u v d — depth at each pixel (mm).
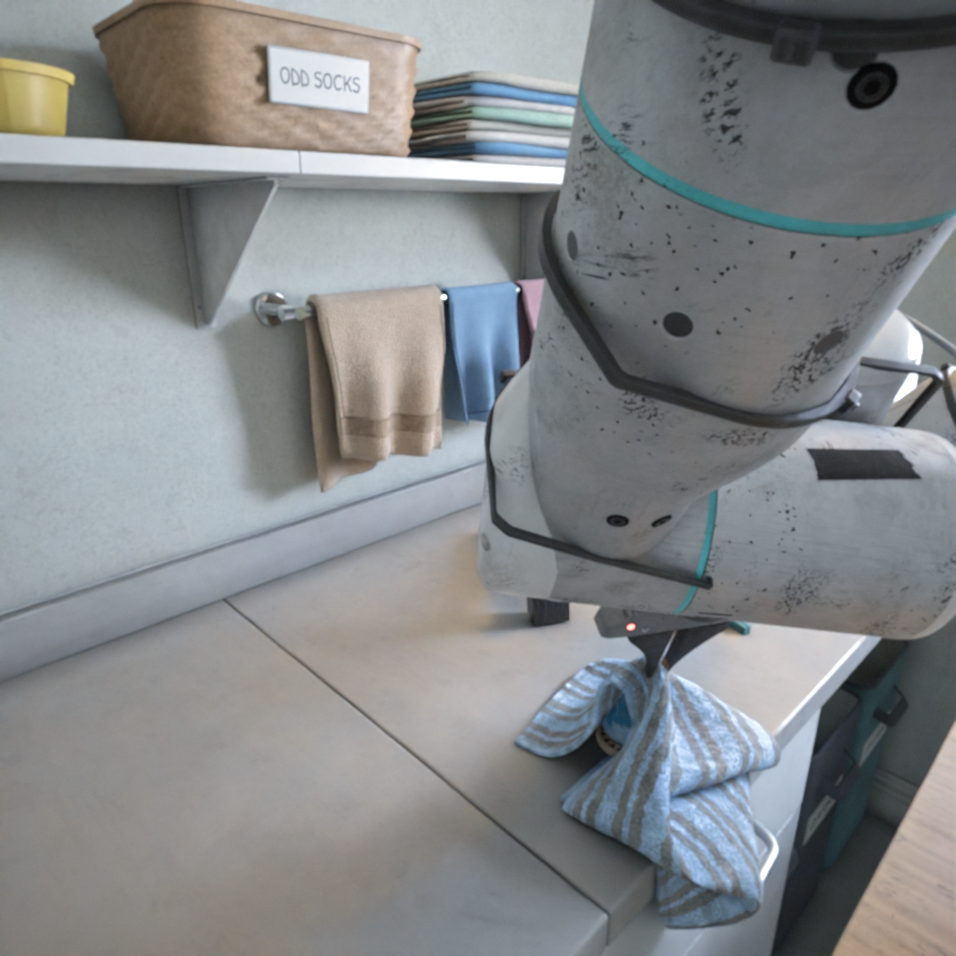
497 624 856
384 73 673
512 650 804
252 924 493
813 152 137
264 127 616
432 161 701
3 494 727
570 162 189
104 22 605
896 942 560
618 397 211
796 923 1445
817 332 176
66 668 778
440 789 609
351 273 948
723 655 791
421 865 537
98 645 820
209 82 570
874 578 289
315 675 767
